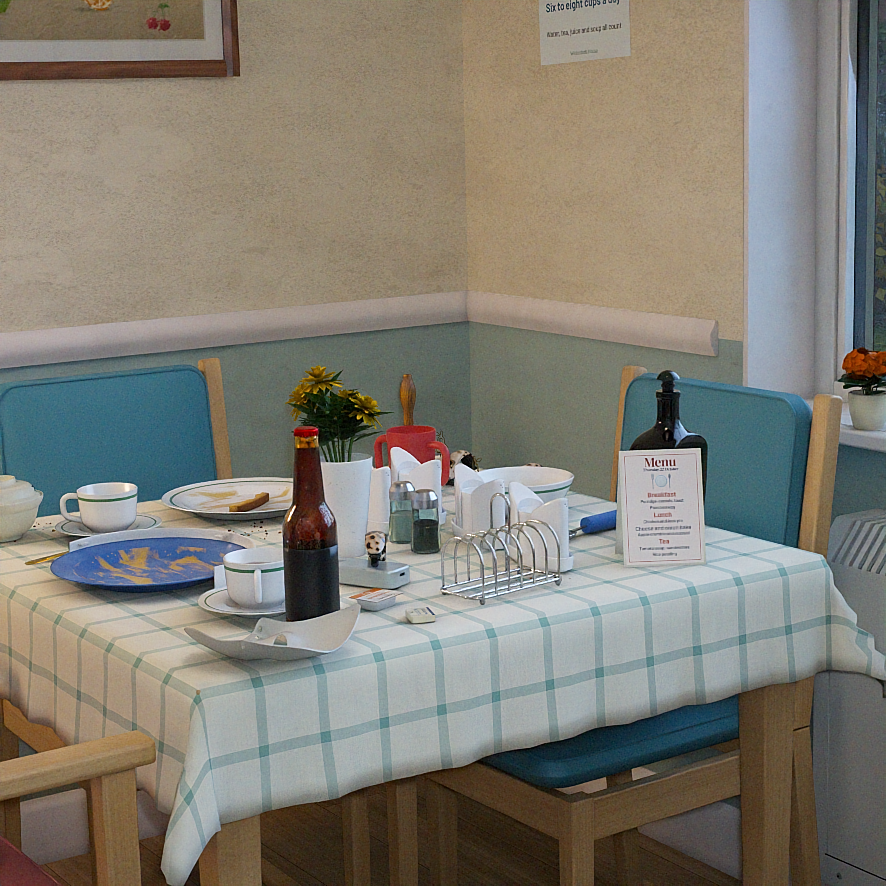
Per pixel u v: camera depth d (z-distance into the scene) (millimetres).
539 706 2198
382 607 2235
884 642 2754
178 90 3374
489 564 2441
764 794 2485
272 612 2167
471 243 3745
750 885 2533
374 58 3585
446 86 3682
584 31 3368
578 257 3463
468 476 2589
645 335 3303
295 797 2029
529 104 3532
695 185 3173
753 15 3024
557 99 3459
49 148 3256
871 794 2814
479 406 3790
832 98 3094
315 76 3521
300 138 3521
